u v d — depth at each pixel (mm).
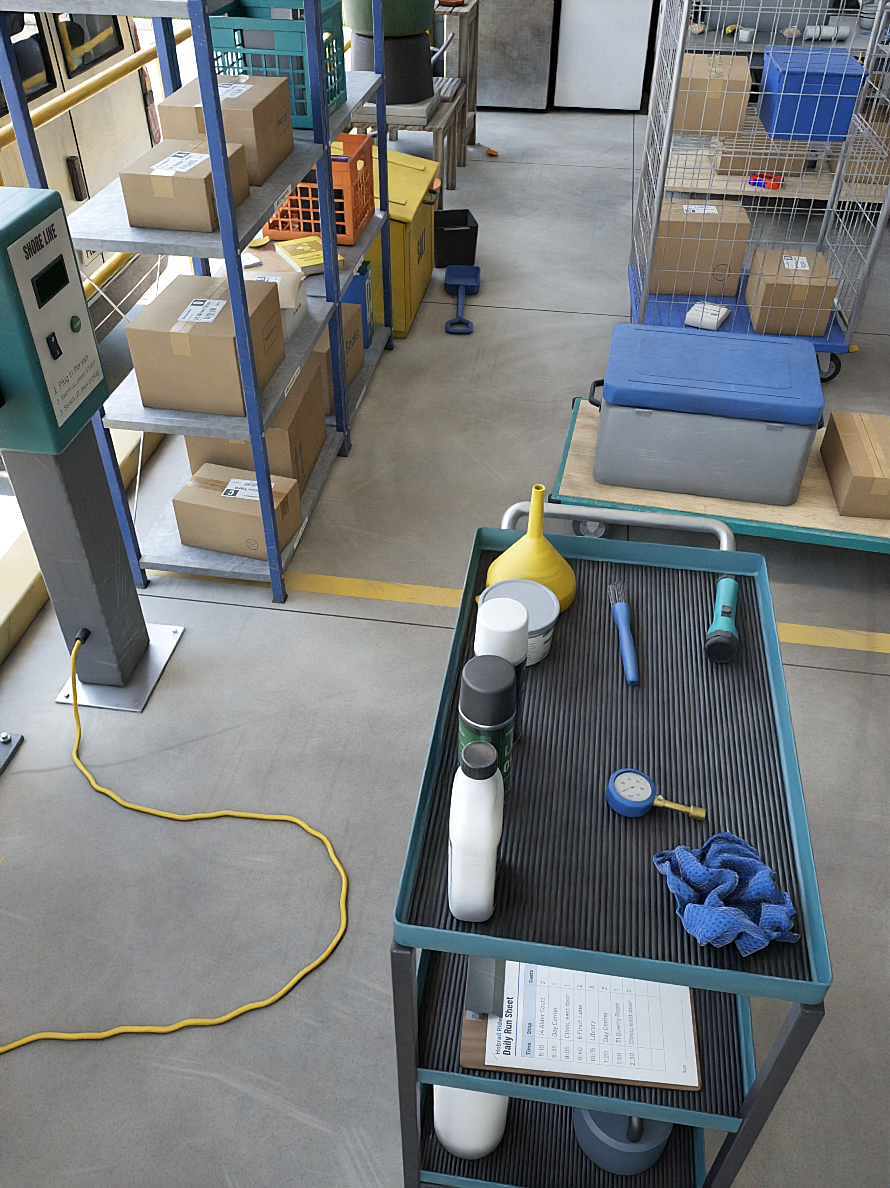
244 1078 1769
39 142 3917
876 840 2176
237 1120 1714
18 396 1911
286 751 2358
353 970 1930
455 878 1014
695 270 3896
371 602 2783
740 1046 1303
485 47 6515
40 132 3916
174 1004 1874
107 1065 1785
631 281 4070
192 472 2921
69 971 1923
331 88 2880
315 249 3237
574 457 3011
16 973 1919
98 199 2339
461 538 3018
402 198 3855
